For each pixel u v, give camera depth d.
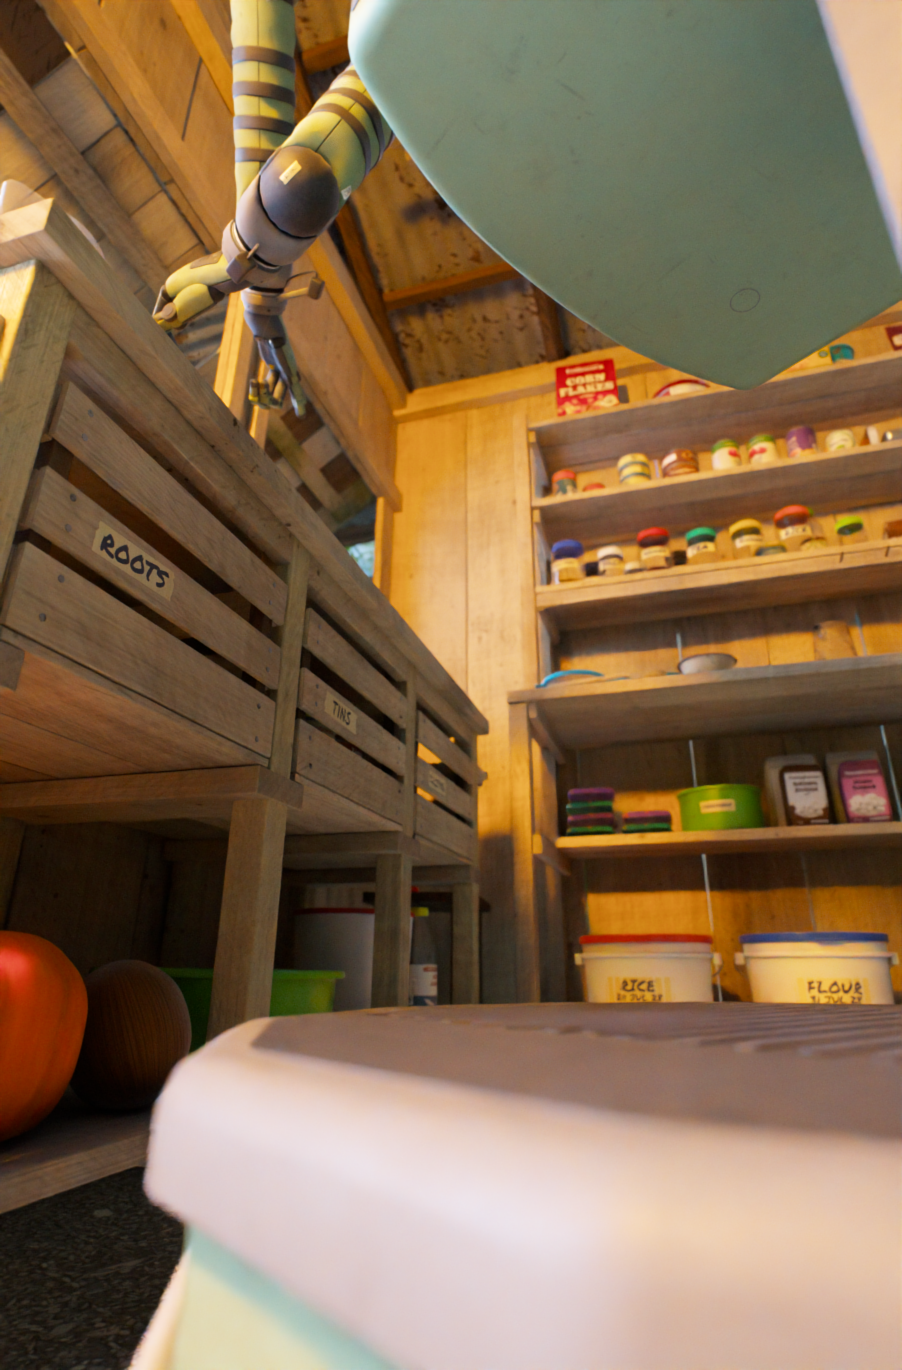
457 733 1.604
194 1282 0.199
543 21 0.497
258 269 0.776
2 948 0.546
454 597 2.524
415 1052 0.224
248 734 0.796
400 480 2.786
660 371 2.616
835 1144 0.111
